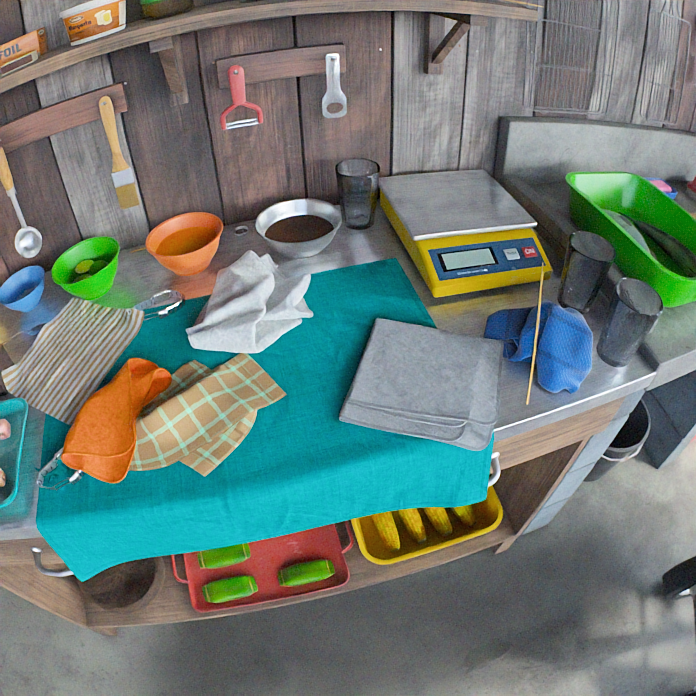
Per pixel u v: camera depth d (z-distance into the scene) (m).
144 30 0.457
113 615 0.991
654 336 0.659
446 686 0.982
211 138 0.790
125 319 0.734
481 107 0.871
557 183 1.002
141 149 0.761
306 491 0.549
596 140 0.932
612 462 1.247
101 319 0.744
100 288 0.762
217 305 0.711
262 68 0.698
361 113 0.830
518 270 0.750
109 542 0.537
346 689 0.992
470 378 0.629
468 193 0.849
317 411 0.611
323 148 0.865
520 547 1.249
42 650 0.985
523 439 0.660
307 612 1.150
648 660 0.925
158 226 0.813
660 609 1.031
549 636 1.046
